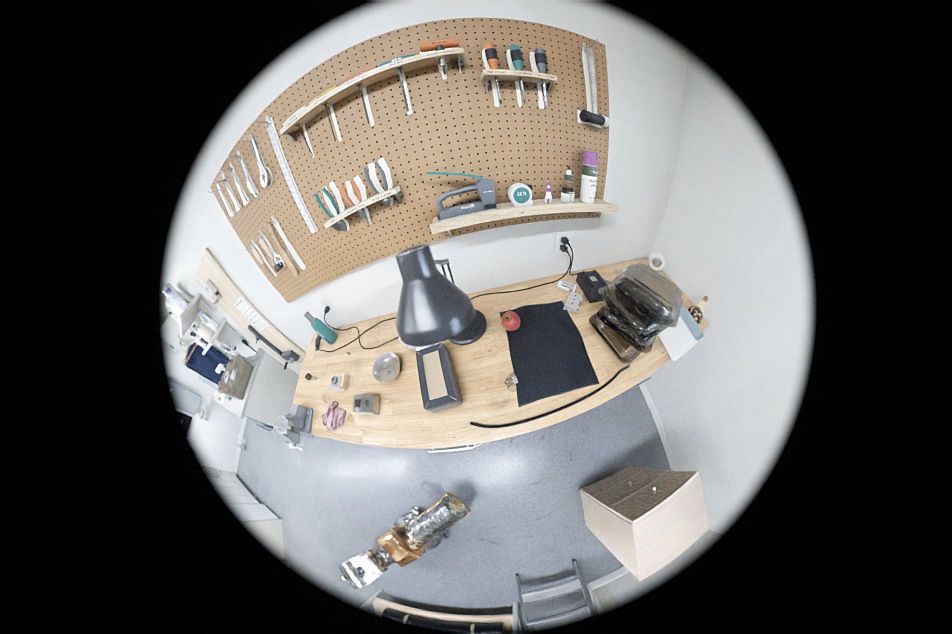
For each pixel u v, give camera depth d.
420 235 0.550
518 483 0.810
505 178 0.460
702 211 0.349
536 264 0.772
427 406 0.427
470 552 0.403
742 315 0.232
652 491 0.247
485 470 0.906
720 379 0.336
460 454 1.003
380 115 0.225
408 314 0.223
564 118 0.305
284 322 0.640
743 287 0.217
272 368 0.799
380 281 0.666
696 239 0.449
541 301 0.715
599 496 0.443
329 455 0.869
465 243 0.634
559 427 1.051
